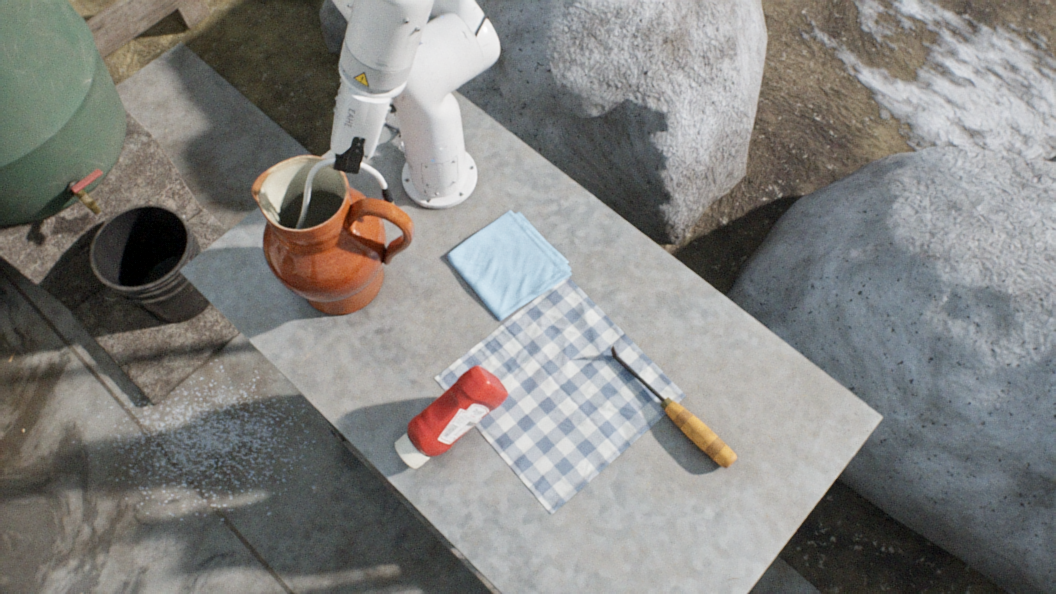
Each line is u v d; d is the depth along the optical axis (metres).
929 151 2.177
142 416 2.212
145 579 2.029
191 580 2.028
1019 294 1.793
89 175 1.959
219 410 2.219
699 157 2.307
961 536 1.974
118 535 2.076
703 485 1.150
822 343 2.006
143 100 2.678
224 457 2.163
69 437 2.187
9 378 2.260
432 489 1.148
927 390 1.856
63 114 1.836
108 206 2.186
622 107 2.198
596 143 2.273
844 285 1.992
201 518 2.094
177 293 2.161
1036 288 1.783
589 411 1.195
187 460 2.159
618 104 2.195
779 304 2.107
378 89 0.868
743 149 2.446
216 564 2.045
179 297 2.181
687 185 2.325
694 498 1.142
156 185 2.269
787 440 1.178
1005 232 1.885
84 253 2.221
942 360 1.844
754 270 2.234
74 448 2.174
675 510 1.135
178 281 2.115
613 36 2.063
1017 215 1.920
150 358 2.252
